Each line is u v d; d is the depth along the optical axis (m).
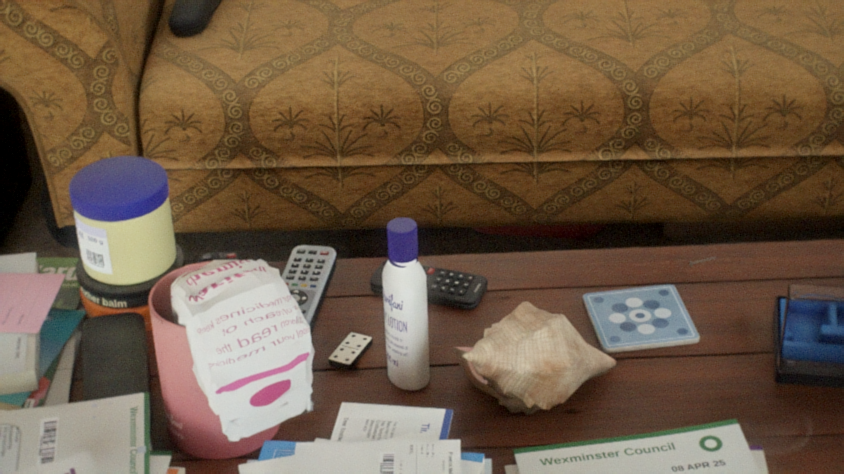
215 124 2.278
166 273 1.668
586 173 2.313
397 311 1.535
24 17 2.209
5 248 2.663
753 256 1.765
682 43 2.301
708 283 1.724
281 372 1.419
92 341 1.603
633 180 2.318
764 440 1.506
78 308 1.700
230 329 1.393
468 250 2.614
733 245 1.784
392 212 2.355
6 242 2.679
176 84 2.282
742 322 1.663
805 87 2.250
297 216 2.361
